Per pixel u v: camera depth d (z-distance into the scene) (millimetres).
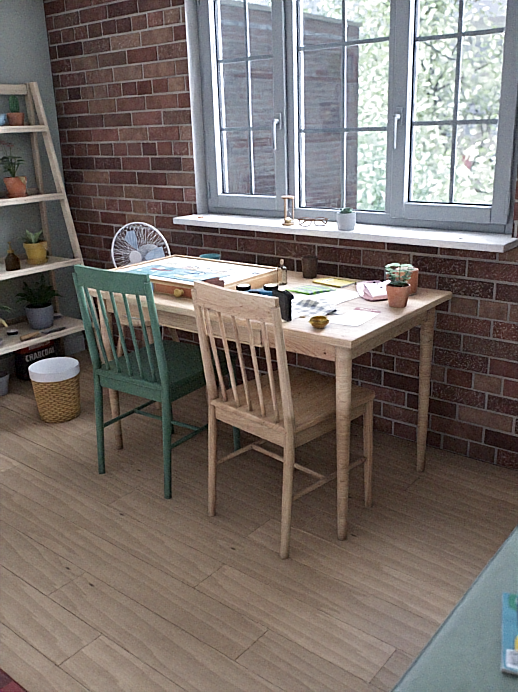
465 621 1285
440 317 2734
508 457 2708
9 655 1833
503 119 2426
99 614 1978
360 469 2755
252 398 2328
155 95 3405
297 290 2560
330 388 2392
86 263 4138
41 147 3900
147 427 3212
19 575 2165
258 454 2911
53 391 3223
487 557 2174
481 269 2572
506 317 2562
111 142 3711
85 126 3805
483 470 2713
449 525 2353
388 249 2802
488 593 1358
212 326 2416
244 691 1691
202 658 1801
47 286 3862
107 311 2787
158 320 2596
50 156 3735
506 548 1509
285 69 2960
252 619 1938
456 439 2837
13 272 3498
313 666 1761
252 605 1994
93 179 3884
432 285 2719
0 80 3639
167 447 2529
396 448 2921
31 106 3741
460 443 2830
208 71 3214
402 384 2933
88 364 4110
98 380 2685
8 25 3619
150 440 3077
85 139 3837
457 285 2651
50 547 2307
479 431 2758
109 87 3598
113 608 2001
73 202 4059
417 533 2314
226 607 1990
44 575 2161
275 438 2149
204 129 3355
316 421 2153
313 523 2394
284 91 2981
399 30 2579
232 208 3376
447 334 2733
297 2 2877
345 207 2777
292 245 3109
